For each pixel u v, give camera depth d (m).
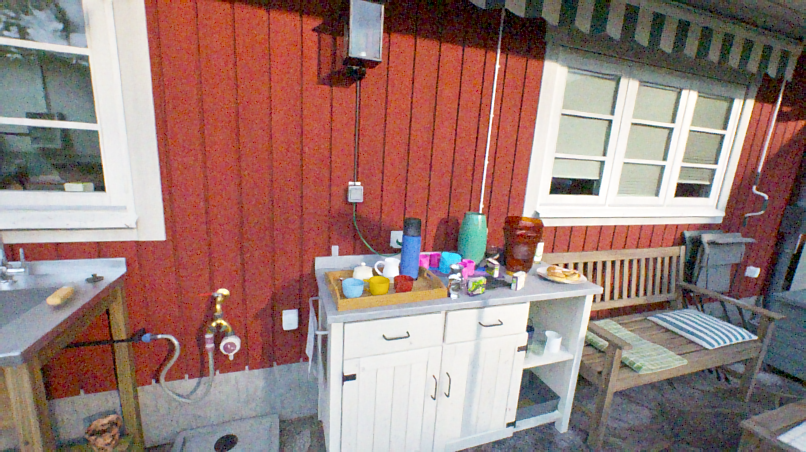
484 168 1.828
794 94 2.615
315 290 1.667
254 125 1.417
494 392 1.537
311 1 1.387
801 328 2.313
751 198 2.728
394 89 1.579
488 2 1.467
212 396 1.617
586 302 1.624
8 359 0.805
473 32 1.646
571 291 1.532
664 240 2.480
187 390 1.571
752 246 2.889
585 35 1.851
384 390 1.328
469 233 1.673
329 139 1.541
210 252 1.479
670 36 1.854
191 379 1.566
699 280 2.489
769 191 2.792
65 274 1.284
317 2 1.395
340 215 1.626
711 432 1.855
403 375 1.343
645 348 1.858
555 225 2.083
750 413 2.022
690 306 2.785
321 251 1.634
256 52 1.362
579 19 1.638
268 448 1.550
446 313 1.364
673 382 2.283
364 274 1.409
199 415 1.616
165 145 1.338
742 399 2.124
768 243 2.970
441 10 1.582
